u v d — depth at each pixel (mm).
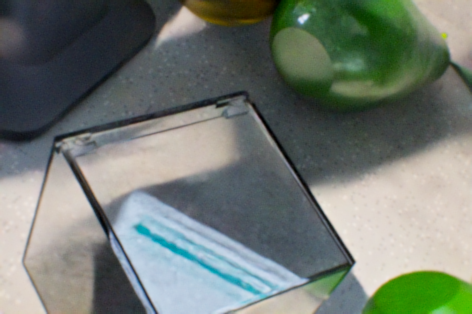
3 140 482
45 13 466
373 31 503
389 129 565
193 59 550
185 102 531
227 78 550
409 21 519
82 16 495
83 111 507
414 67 528
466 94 601
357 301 490
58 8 470
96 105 511
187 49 553
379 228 521
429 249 523
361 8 503
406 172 549
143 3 546
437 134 574
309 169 530
